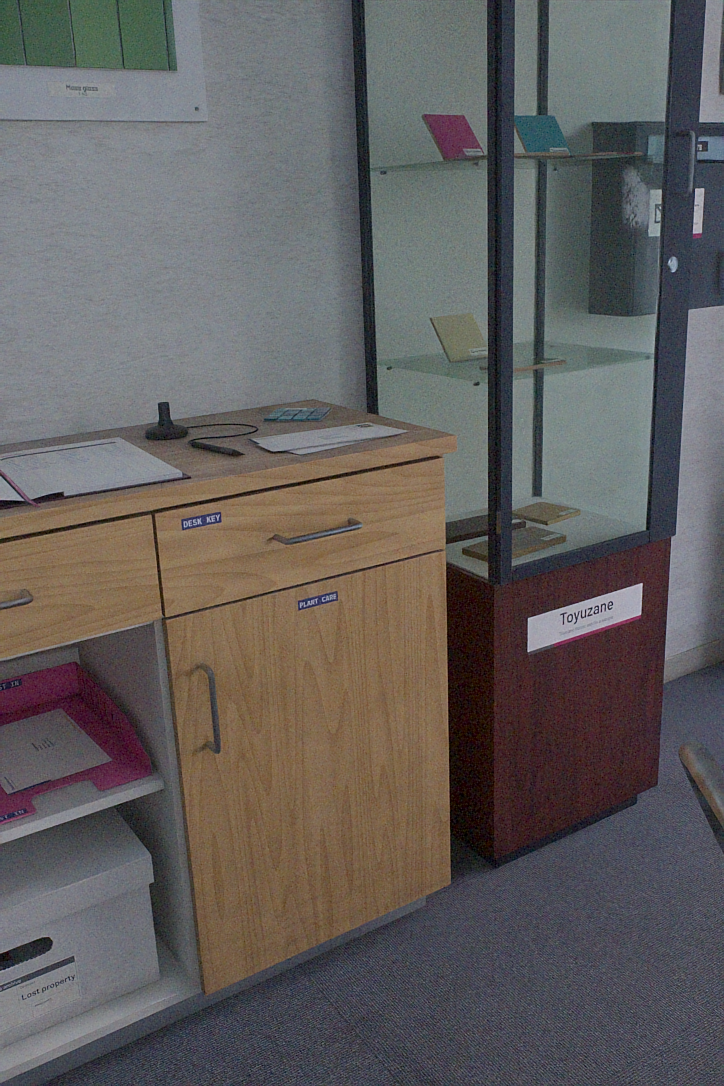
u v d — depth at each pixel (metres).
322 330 1.982
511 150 1.599
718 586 2.848
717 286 2.360
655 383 1.904
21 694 1.770
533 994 1.717
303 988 1.751
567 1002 1.696
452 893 1.978
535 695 1.944
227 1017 1.695
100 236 1.712
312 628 1.568
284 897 1.665
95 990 1.586
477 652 1.902
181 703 1.475
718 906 1.911
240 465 1.480
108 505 1.337
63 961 1.543
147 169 1.728
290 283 1.921
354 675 1.635
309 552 1.533
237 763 1.553
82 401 1.761
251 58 1.779
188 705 1.482
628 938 1.838
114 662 1.651
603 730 2.078
